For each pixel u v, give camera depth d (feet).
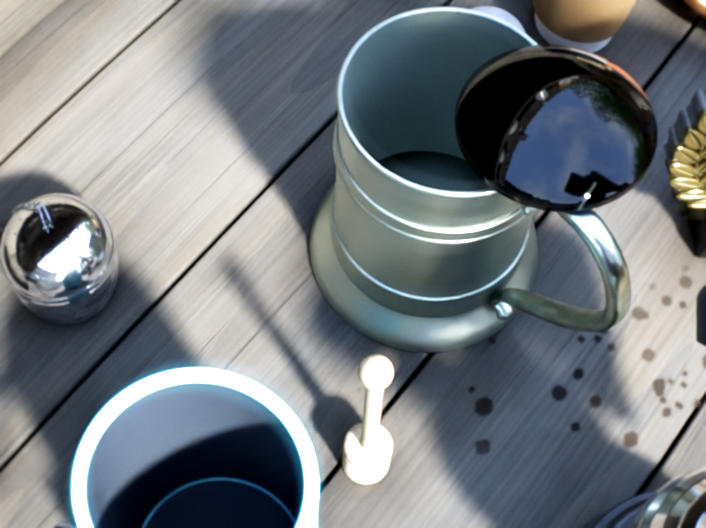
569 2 1.815
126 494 1.415
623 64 1.962
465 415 1.661
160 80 1.908
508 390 1.681
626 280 1.351
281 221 1.794
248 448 1.443
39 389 1.653
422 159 1.851
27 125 1.860
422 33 1.526
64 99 1.888
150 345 1.692
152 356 1.684
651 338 1.726
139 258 1.756
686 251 1.797
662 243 1.802
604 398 1.679
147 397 1.261
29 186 1.807
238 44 1.948
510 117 1.338
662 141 1.892
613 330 1.730
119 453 1.316
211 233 1.780
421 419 1.656
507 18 1.828
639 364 1.706
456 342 1.692
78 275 1.569
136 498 1.467
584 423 1.661
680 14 2.022
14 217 1.593
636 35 1.993
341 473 1.615
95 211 1.615
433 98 1.667
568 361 1.705
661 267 1.783
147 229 1.779
